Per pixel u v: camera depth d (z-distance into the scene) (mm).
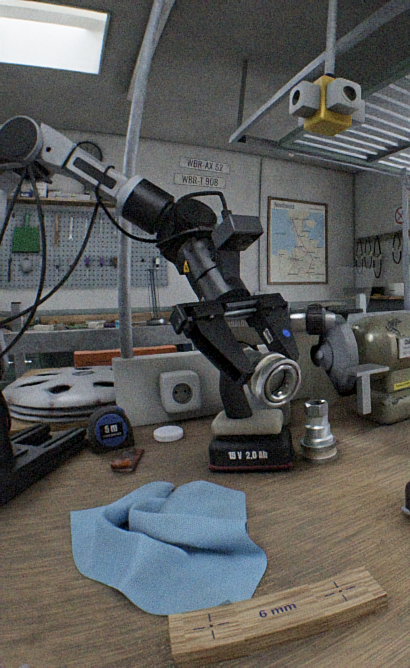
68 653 138
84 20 1699
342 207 4540
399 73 1436
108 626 176
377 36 1939
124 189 395
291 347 430
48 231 2382
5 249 2124
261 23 1719
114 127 2629
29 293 2285
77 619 171
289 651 194
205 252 419
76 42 1690
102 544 238
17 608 154
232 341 375
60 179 2451
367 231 4477
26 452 352
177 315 353
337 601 233
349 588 248
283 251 3987
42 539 246
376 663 189
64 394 590
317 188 4298
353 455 551
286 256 4011
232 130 3085
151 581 228
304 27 1803
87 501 335
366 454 555
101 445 470
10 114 1955
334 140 2243
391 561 306
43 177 365
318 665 184
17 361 880
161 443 542
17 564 199
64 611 173
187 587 240
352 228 4639
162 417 634
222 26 1688
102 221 2710
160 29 1509
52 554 231
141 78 606
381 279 4304
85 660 139
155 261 3049
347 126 898
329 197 4412
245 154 3683
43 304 2367
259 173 3798
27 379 648
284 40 1902
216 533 277
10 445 329
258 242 3796
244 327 483
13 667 105
